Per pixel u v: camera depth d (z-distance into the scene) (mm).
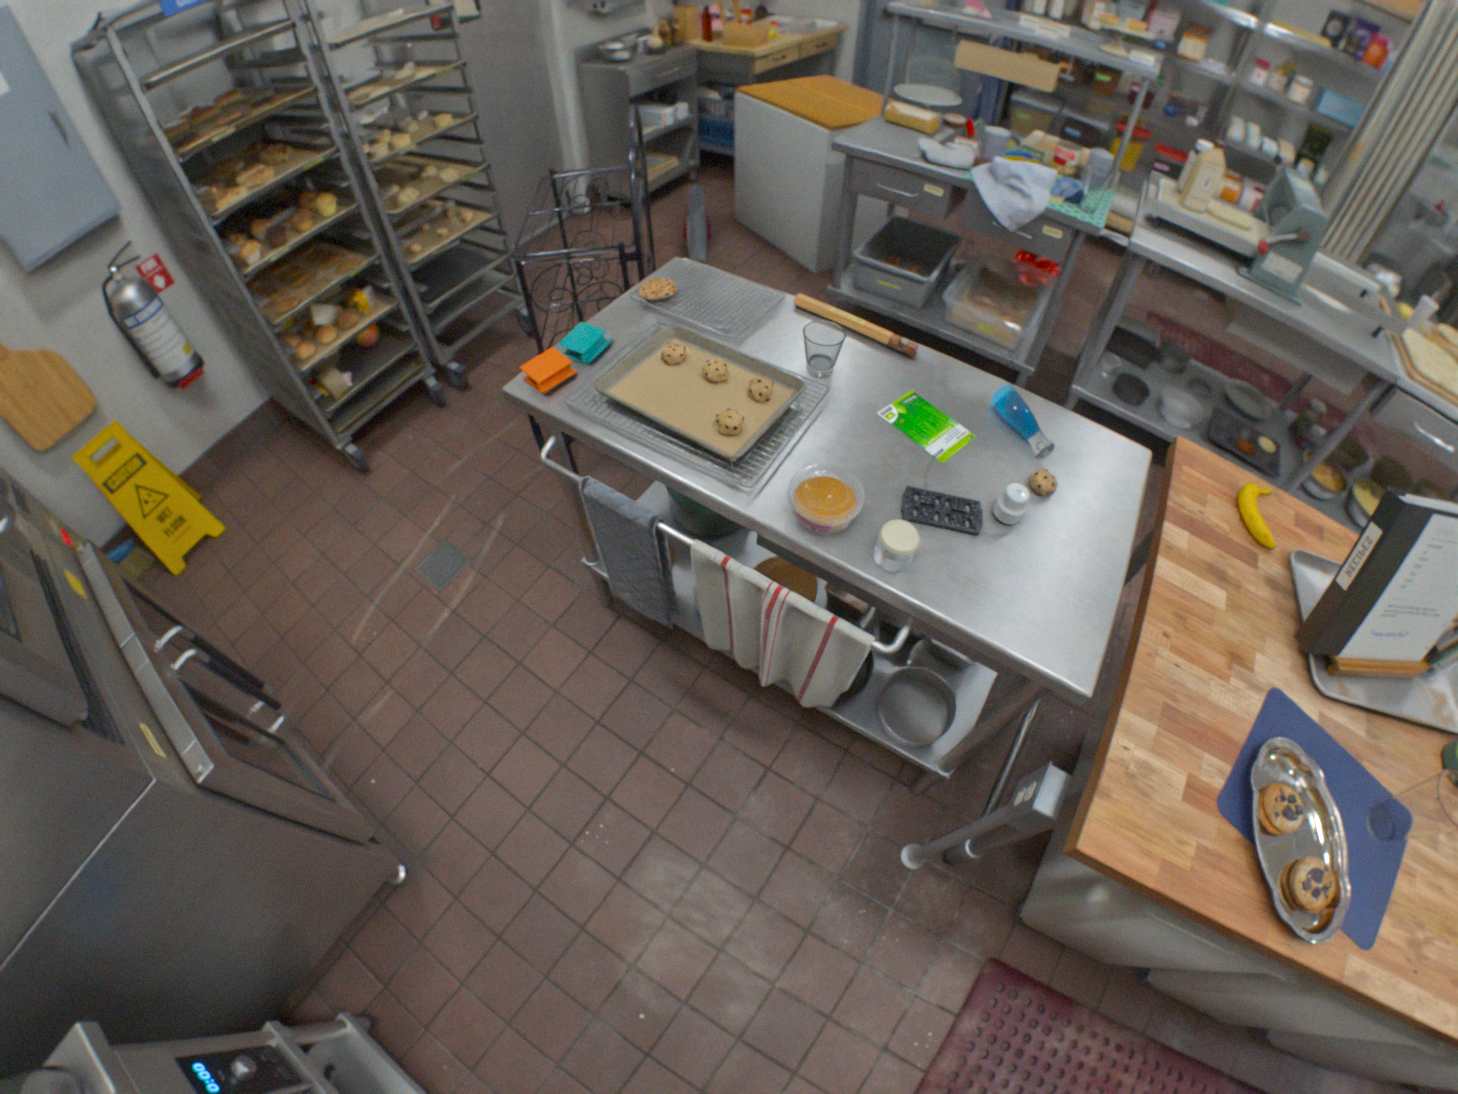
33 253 1222
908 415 1123
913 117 1986
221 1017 895
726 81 3911
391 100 2074
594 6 2582
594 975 1301
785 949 1341
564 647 1836
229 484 2255
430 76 1662
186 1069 606
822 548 956
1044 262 3046
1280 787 661
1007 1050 1150
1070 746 1618
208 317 1947
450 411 2460
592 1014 1246
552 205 3339
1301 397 2558
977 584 914
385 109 2104
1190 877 630
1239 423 2015
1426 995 473
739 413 1095
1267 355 2780
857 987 1281
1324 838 625
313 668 1774
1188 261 1576
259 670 1761
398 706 1711
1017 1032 1173
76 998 577
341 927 1184
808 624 1047
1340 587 709
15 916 477
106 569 1011
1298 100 2033
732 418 1044
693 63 3050
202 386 2049
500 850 1480
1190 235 1696
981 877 1423
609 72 2757
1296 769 688
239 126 1258
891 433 1100
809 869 1459
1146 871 642
